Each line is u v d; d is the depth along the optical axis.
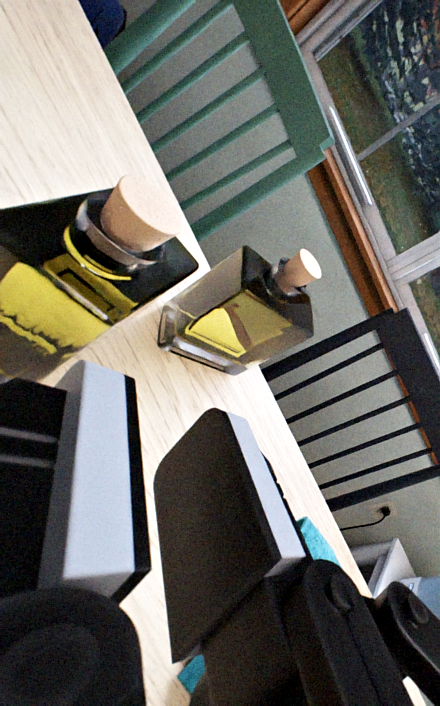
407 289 1.076
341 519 1.358
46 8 0.279
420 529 1.247
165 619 0.203
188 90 1.069
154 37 0.593
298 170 0.572
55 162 0.240
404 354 0.641
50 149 0.240
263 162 0.594
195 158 0.609
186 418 0.263
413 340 0.624
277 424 0.357
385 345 0.642
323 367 1.190
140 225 0.121
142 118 0.616
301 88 0.548
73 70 0.281
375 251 1.060
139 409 0.232
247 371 0.344
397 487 0.718
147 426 0.233
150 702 0.183
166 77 1.080
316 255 1.083
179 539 0.053
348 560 0.385
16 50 0.243
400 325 0.617
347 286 1.078
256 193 0.590
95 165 0.269
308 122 0.551
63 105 0.262
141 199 0.122
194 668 0.200
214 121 1.069
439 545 1.240
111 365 0.226
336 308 1.111
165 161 1.166
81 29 0.305
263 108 1.009
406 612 0.052
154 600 0.201
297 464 0.364
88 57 0.301
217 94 1.042
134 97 1.136
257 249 1.145
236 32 0.974
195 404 0.274
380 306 1.045
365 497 0.737
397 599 0.054
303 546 0.054
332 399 0.695
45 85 0.254
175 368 0.269
